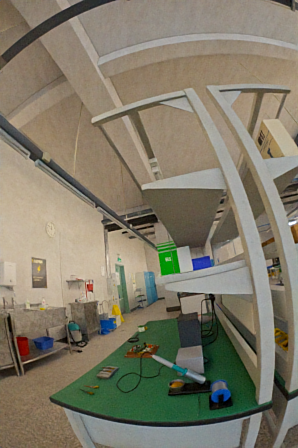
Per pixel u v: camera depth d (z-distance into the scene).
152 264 11.242
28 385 1.093
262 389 0.247
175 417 0.284
